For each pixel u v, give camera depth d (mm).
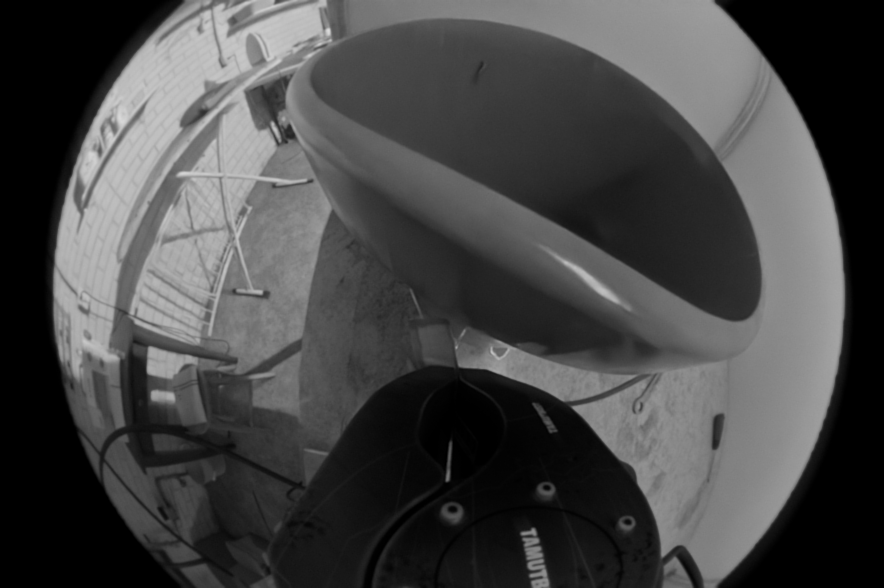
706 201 90
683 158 103
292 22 755
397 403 60
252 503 666
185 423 422
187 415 441
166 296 665
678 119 90
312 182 1368
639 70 200
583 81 134
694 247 99
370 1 143
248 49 424
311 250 1196
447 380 85
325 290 305
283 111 1334
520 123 200
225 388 888
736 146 181
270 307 1071
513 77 154
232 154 1011
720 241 75
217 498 592
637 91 107
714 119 185
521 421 54
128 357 220
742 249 54
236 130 953
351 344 284
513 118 196
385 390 68
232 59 504
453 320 142
